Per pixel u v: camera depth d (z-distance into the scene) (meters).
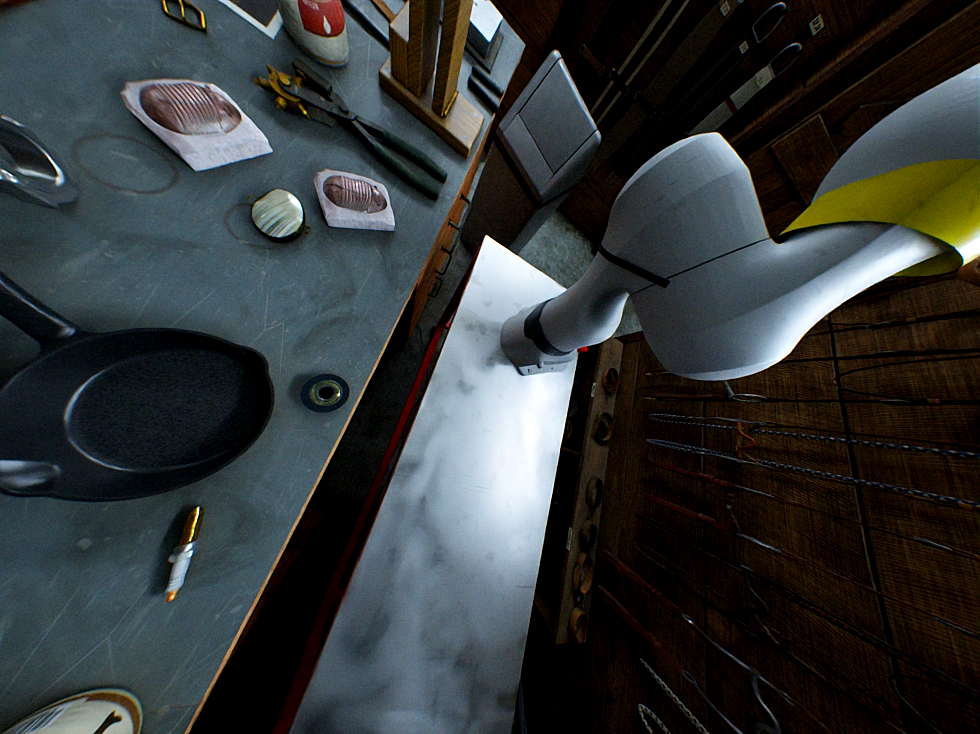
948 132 0.138
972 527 0.466
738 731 0.542
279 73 0.294
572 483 1.270
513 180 0.970
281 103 0.293
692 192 0.189
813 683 0.535
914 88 0.946
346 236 0.317
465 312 0.482
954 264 0.166
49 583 0.192
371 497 0.895
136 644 0.204
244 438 0.243
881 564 0.518
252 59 0.300
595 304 0.296
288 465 0.258
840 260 0.160
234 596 0.230
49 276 0.211
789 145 1.133
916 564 0.492
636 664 0.786
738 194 0.184
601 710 0.826
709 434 0.835
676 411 0.955
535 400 0.531
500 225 1.169
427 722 0.359
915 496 0.473
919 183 0.142
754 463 0.666
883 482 0.548
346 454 1.045
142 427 0.217
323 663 0.317
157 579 0.212
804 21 0.956
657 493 0.904
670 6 0.969
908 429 0.548
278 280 0.277
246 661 0.846
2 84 0.217
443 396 0.436
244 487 0.241
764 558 0.642
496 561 0.438
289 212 0.275
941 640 0.455
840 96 0.994
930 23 0.847
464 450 0.440
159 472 0.215
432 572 0.387
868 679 0.492
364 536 1.035
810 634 0.555
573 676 0.935
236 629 0.228
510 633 0.431
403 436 1.159
